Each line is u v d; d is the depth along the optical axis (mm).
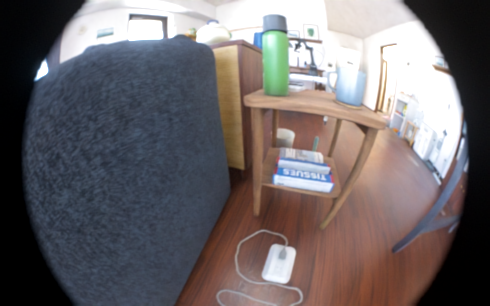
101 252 91
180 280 289
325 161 591
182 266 306
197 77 287
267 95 323
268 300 293
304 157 602
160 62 173
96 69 73
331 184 416
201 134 349
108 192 126
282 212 603
